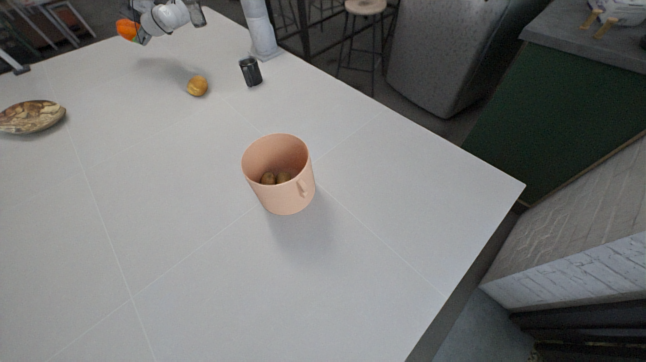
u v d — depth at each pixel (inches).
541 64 35.59
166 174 26.17
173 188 25.01
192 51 42.45
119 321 18.00
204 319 17.81
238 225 22.17
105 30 127.38
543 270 32.18
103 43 46.06
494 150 49.46
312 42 108.56
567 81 34.65
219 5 140.68
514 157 47.29
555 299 33.84
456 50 58.32
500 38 56.08
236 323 17.56
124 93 35.74
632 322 26.03
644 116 31.27
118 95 35.51
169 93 35.18
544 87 37.02
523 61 36.93
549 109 38.29
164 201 24.12
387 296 18.12
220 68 38.62
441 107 70.96
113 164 27.41
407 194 23.25
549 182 45.33
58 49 116.45
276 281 19.13
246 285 19.06
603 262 25.50
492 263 48.59
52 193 25.39
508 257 43.37
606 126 34.57
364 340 16.59
